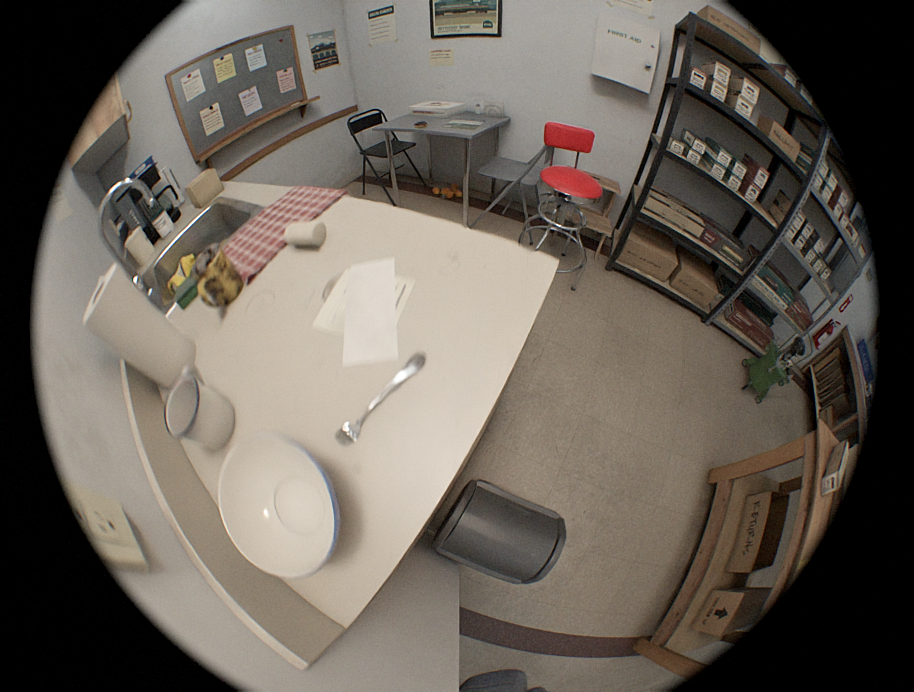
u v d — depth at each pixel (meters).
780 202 0.585
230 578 0.103
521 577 0.479
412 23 1.046
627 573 0.673
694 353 1.287
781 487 0.467
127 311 0.166
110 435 0.093
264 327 0.353
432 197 2.142
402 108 1.795
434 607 0.290
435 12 0.923
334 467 0.251
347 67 1.498
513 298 0.373
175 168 0.814
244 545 0.142
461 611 0.662
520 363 1.305
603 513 0.877
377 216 0.492
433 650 0.158
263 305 0.377
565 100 1.224
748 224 0.972
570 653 0.438
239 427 0.266
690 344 1.324
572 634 0.519
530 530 0.530
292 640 0.076
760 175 0.547
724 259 1.040
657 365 1.262
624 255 1.523
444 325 0.350
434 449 0.266
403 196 2.171
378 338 0.340
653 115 0.965
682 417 1.077
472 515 0.554
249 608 0.083
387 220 0.482
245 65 0.759
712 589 0.328
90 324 0.099
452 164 2.105
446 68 1.350
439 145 1.993
